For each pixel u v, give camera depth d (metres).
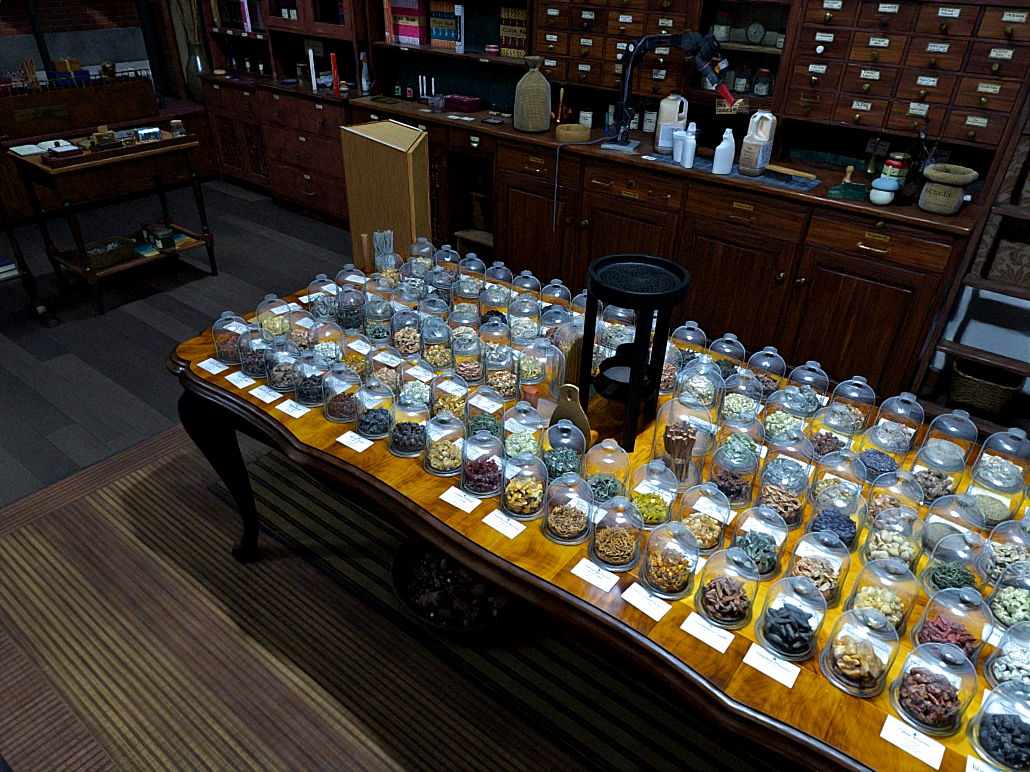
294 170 4.846
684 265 3.185
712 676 1.071
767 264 2.950
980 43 2.459
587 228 3.423
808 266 2.845
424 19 4.110
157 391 3.084
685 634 1.135
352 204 3.757
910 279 2.633
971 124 2.567
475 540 1.300
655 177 3.094
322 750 1.744
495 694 1.880
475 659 1.969
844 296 2.811
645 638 1.130
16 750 1.725
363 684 1.900
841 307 2.836
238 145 5.276
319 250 4.494
